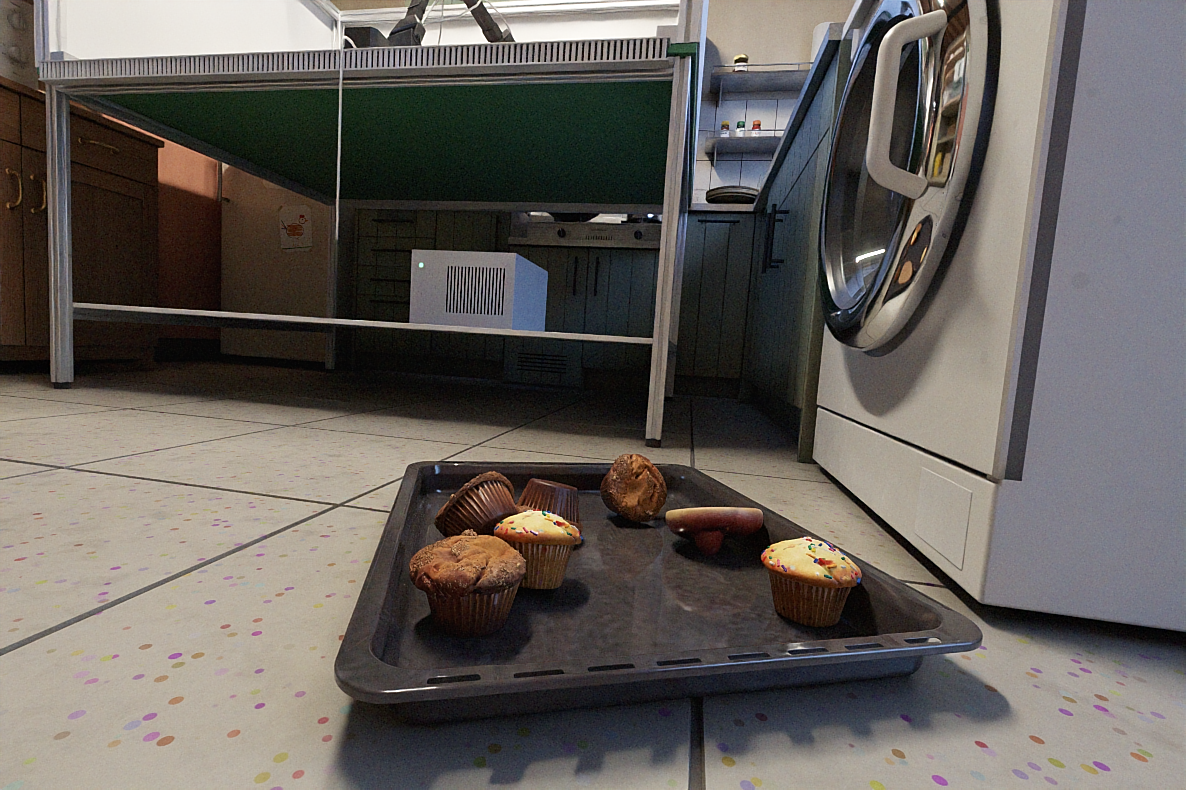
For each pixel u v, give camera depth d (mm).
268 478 701
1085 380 401
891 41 484
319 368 2672
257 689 295
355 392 1739
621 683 290
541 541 404
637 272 2311
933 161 489
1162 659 391
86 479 647
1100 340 398
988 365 437
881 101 491
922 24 482
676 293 2130
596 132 1441
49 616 353
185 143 1660
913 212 513
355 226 2555
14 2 1545
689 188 1880
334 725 272
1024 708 323
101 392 1369
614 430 1300
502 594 356
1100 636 419
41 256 1617
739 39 2717
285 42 2072
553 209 2190
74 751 245
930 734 294
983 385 442
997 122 454
